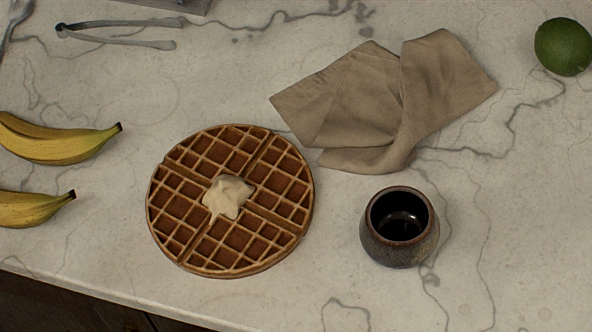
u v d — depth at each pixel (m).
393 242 0.884
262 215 0.951
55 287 0.996
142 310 0.978
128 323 1.030
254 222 0.945
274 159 0.985
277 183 0.969
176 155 0.987
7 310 1.146
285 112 1.029
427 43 1.045
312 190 0.959
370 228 0.892
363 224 0.905
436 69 1.037
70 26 1.087
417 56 1.039
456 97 1.019
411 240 0.885
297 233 0.940
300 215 0.949
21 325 1.190
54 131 0.981
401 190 0.917
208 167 0.979
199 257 0.921
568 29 1.013
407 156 0.974
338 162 0.982
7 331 1.244
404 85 1.007
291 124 1.020
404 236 0.942
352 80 1.047
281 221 0.946
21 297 1.075
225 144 0.988
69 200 0.943
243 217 0.946
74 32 1.078
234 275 0.914
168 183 0.969
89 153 0.977
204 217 0.948
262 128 0.999
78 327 1.111
